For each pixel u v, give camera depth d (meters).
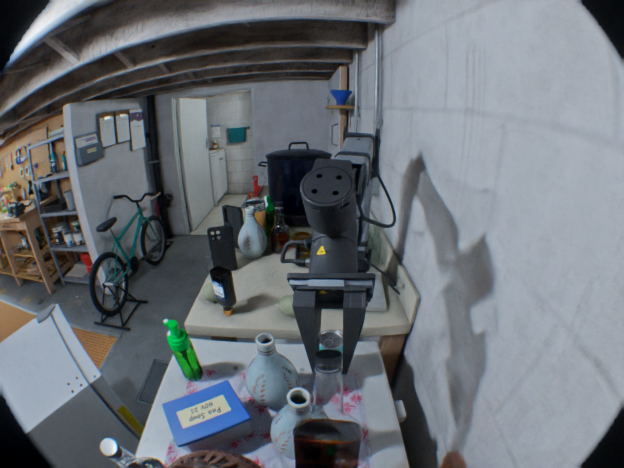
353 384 0.565
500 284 0.350
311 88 2.617
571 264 0.211
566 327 0.207
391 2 0.659
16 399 0.288
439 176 0.559
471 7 0.314
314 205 0.294
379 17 0.685
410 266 0.751
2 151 1.664
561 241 0.229
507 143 0.320
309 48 1.470
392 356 0.772
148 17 0.628
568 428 0.151
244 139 4.290
